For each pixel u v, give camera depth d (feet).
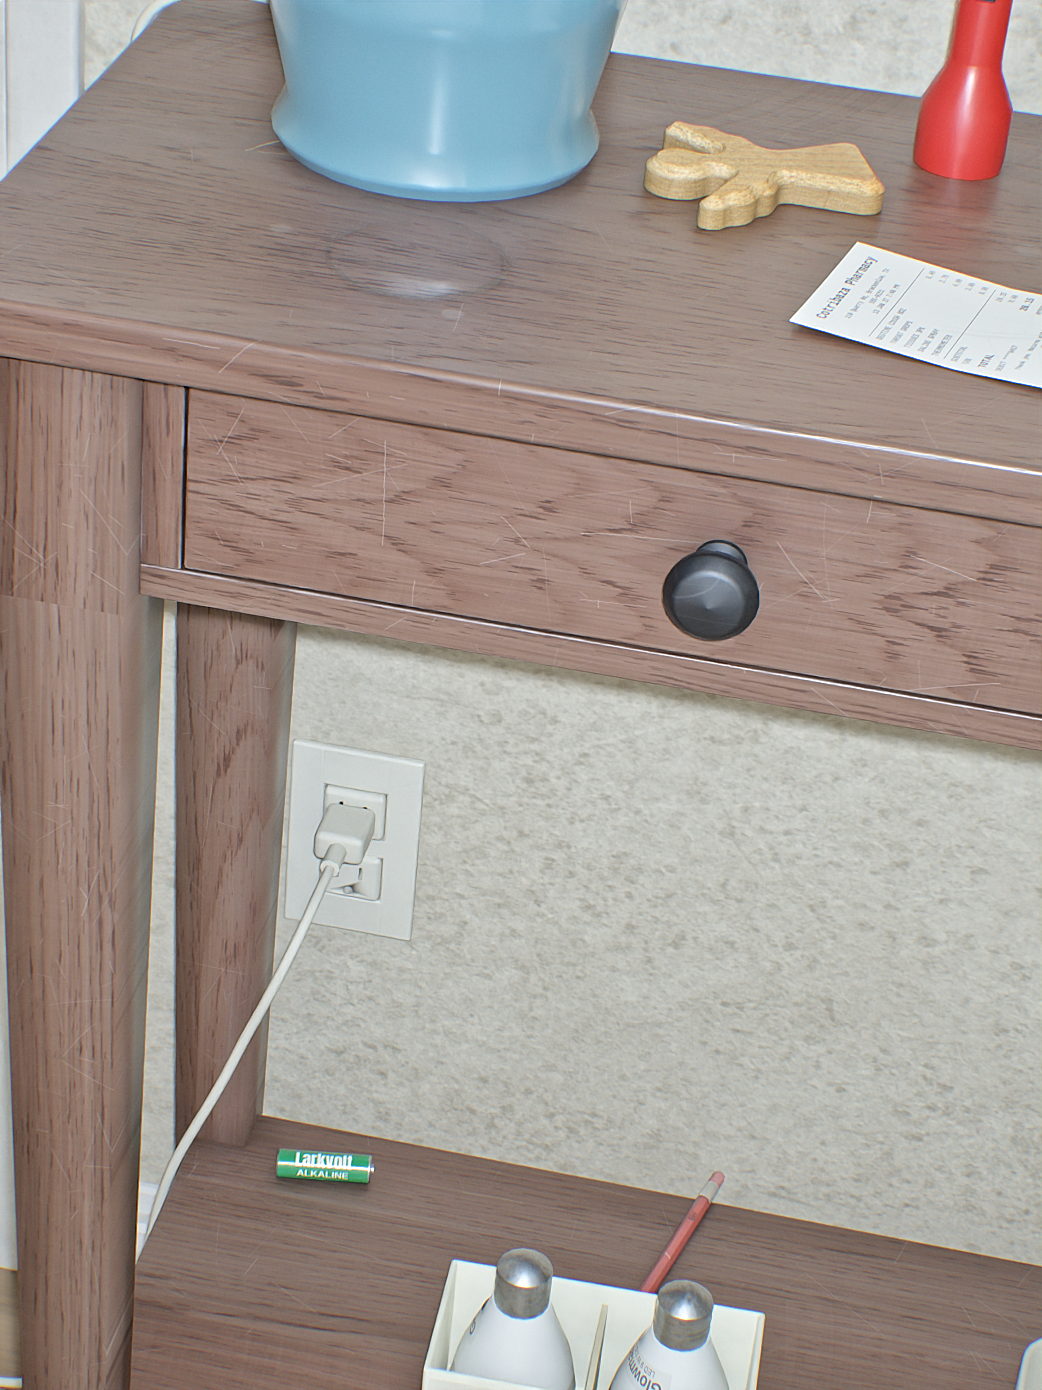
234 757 4.633
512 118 3.604
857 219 3.706
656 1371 4.354
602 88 4.029
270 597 3.579
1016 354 3.383
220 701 4.581
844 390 3.278
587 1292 4.525
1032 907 4.832
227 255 3.449
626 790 4.868
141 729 3.758
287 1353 4.659
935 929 4.892
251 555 3.546
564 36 3.554
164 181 3.622
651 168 3.712
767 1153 5.206
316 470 3.468
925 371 3.338
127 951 3.912
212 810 4.696
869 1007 5.000
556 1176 5.070
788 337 3.386
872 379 3.308
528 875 4.996
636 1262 4.904
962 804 4.756
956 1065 5.027
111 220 3.508
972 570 3.369
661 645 3.500
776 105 4.029
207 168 3.669
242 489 3.501
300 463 3.467
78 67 4.349
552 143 3.677
